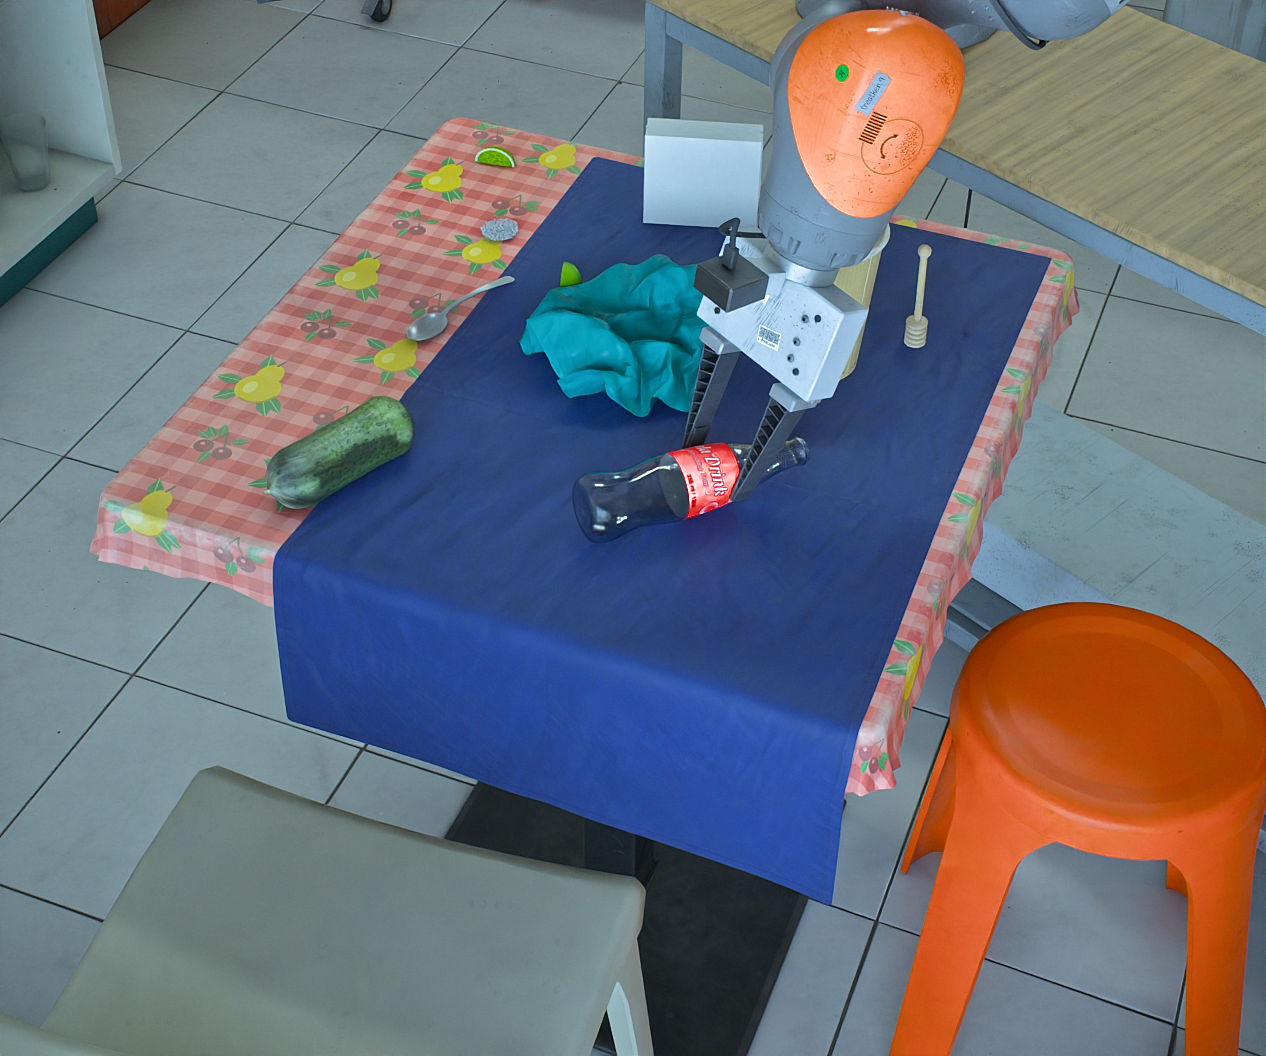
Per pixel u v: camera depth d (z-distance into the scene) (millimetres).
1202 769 1922
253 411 1844
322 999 1729
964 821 1977
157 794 2456
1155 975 2274
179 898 1795
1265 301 1949
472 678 1673
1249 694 1993
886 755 1567
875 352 1921
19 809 2439
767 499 1755
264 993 1733
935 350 1925
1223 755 1935
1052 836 1898
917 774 2490
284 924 1780
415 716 1732
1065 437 2608
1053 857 2396
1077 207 2069
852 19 1529
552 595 1659
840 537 1718
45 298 3246
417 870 1825
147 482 1766
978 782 1947
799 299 1627
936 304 1983
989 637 2048
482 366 1899
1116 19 2367
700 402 1727
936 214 3463
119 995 1728
